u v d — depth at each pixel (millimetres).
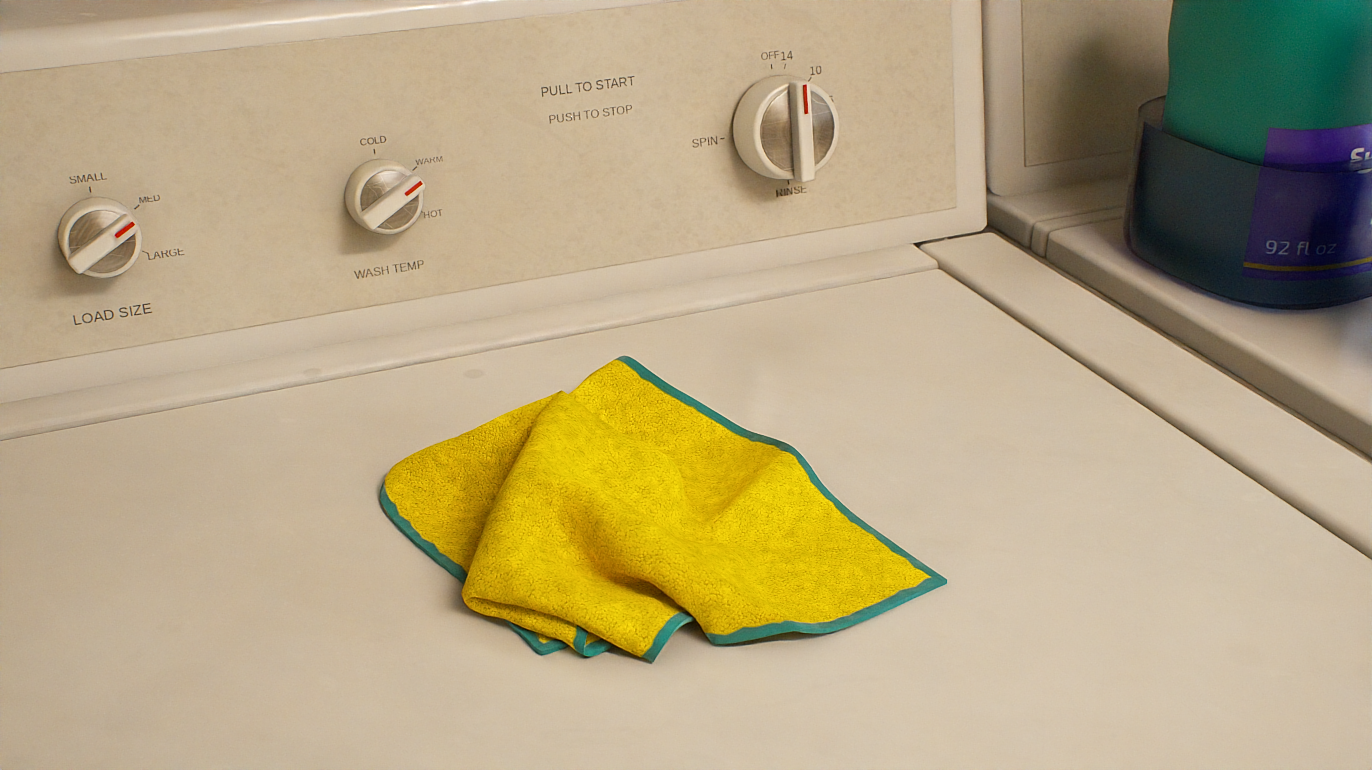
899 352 841
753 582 644
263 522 692
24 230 772
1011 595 644
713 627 609
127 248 773
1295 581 653
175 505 704
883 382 810
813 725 572
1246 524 692
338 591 646
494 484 702
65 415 776
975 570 660
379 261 844
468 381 810
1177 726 572
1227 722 574
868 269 937
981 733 568
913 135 955
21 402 787
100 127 775
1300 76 830
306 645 613
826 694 588
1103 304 893
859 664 604
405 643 615
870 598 638
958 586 649
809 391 801
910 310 888
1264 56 836
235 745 562
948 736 567
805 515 690
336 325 844
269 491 715
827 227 946
